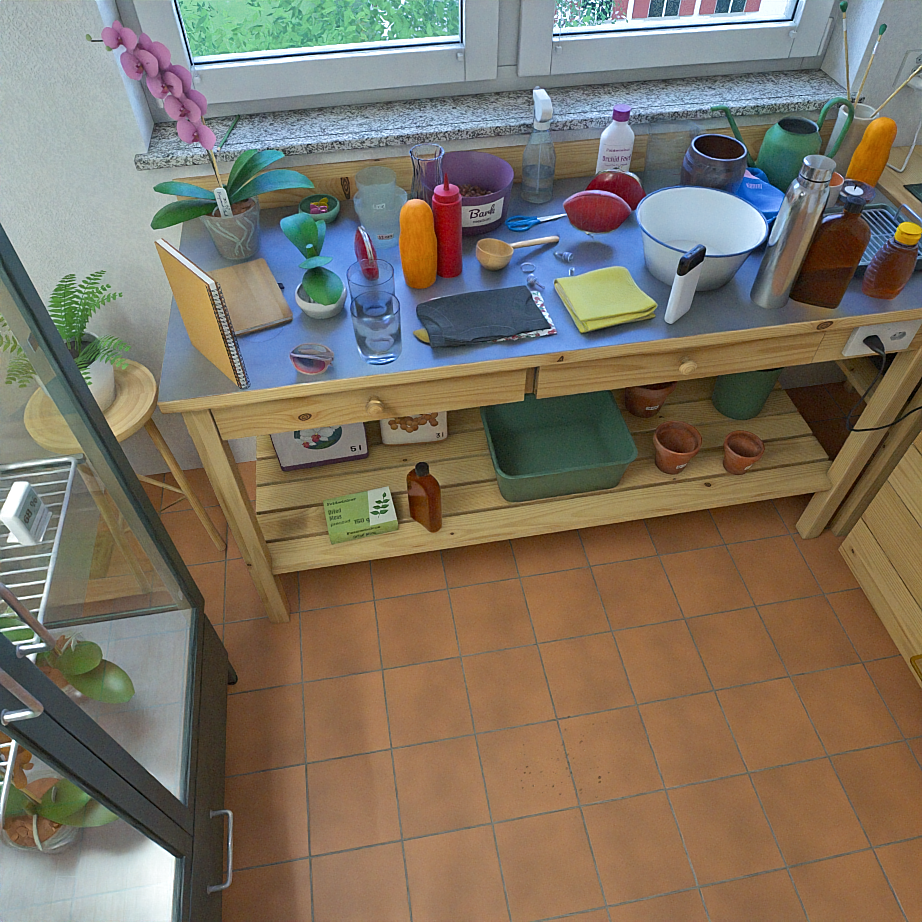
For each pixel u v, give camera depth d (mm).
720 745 1683
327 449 1885
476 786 1630
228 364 1218
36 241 1607
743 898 1477
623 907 1471
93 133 1456
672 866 1519
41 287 1694
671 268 1373
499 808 1599
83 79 1378
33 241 1605
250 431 1359
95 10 1296
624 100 1639
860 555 1832
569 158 1657
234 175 1408
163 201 1590
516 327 1316
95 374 1462
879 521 1743
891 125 1513
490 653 1841
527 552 2037
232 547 2058
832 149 1633
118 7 1411
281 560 1746
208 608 1931
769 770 1644
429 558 2028
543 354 1295
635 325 1342
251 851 1546
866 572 1817
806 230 1239
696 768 1650
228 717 1738
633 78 1699
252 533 1589
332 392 1275
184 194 1363
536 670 1810
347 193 1629
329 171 1583
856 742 1681
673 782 1630
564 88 1683
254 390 1242
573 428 2014
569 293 1370
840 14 1658
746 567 1997
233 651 1850
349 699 1766
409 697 1768
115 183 1541
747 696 1759
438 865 1526
